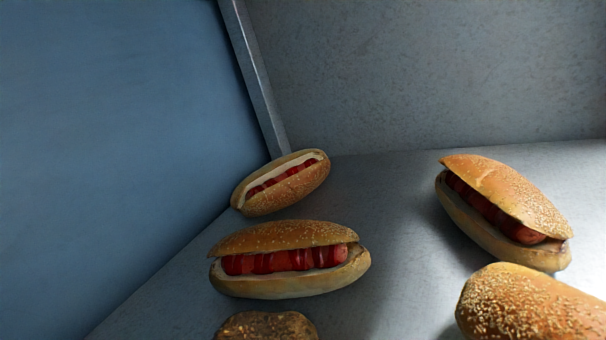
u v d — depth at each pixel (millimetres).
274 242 312
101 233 409
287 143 690
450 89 515
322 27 559
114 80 430
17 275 332
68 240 375
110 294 415
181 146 522
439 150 547
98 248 405
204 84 569
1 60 326
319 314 303
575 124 460
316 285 306
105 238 413
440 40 488
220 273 353
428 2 470
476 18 453
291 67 625
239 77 651
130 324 363
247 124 668
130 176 445
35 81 352
